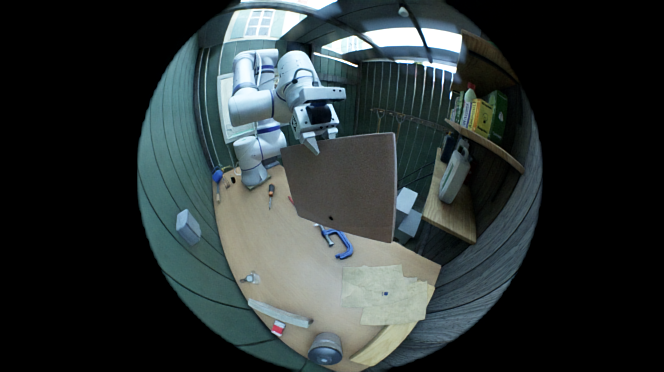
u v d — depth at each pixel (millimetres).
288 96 254
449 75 950
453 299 151
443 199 442
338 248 467
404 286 301
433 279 303
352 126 2282
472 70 218
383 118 1968
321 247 466
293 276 348
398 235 1288
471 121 251
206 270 150
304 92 189
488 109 169
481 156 461
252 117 303
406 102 1596
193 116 470
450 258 381
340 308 260
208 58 328
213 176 670
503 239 106
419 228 1468
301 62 240
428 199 471
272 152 753
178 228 117
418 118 1569
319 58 1182
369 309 251
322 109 246
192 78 291
